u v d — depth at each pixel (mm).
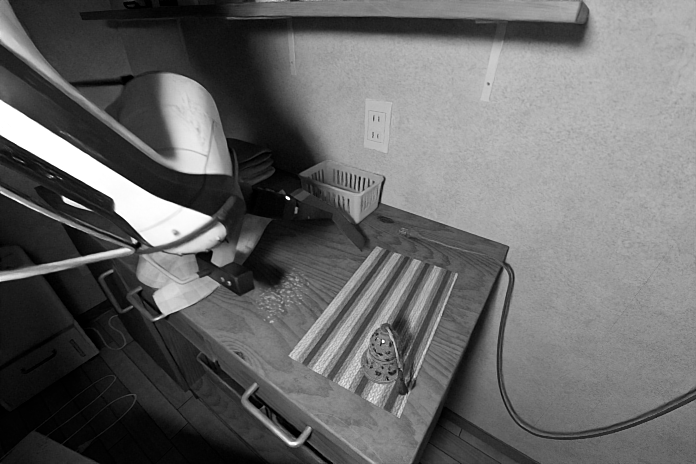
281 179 926
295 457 953
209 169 260
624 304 607
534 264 679
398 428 382
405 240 704
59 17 1051
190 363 1095
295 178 963
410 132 704
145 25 1088
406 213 799
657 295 566
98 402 1165
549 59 501
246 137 1052
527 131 569
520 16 319
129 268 620
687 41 403
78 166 184
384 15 397
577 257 620
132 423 1107
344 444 372
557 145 551
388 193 820
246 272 423
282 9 478
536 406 866
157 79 279
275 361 456
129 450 1035
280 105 894
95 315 1491
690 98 426
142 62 1211
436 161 701
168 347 993
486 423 1028
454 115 631
